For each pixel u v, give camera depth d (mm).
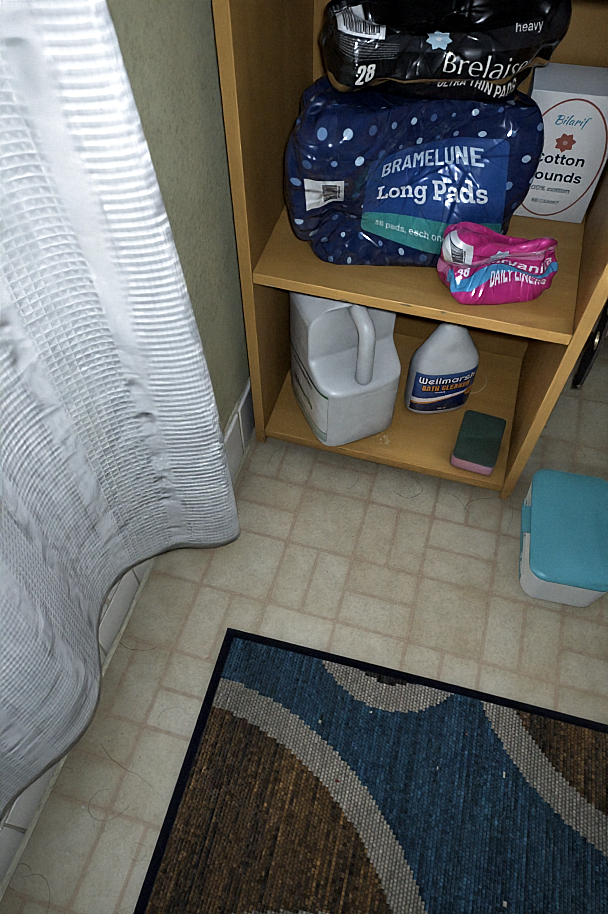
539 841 809
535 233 881
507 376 1172
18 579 577
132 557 881
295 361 1057
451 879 787
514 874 791
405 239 814
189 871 792
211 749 863
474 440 1058
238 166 724
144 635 955
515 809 827
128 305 563
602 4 757
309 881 786
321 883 785
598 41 785
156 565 1014
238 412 1040
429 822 819
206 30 650
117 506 780
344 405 1001
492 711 888
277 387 1128
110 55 410
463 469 1067
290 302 984
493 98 706
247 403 1071
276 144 819
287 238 877
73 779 855
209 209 757
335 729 876
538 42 666
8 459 592
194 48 634
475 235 736
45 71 412
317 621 966
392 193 777
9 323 533
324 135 674
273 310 986
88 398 636
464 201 780
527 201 881
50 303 546
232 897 778
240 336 982
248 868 793
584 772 849
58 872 802
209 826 816
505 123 727
